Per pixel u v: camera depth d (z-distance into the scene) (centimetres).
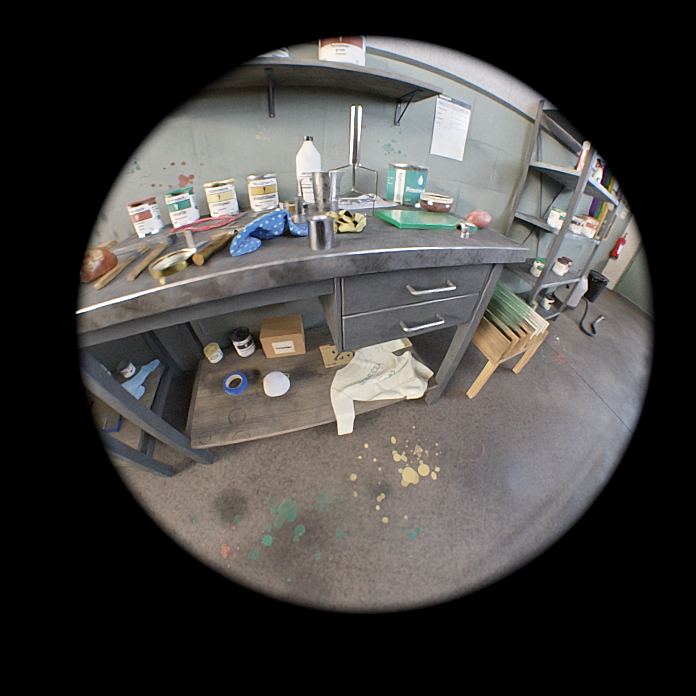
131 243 45.2
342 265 34.6
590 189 88.9
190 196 51.8
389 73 43.5
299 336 97.1
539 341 103.1
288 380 90.7
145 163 45.8
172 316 31.8
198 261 29.1
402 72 54.9
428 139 77.8
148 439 61.1
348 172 79.1
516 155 93.4
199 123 46.4
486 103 69.6
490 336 90.9
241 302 36.4
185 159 52.0
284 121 57.5
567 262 132.2
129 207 42.5
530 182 109.4
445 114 70.6
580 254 202.5
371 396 88.8
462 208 108.9
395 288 47.4
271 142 61.0
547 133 86.4
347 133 67.8
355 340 53.6
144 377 80.7
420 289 50.3
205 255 29.5
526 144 89.5
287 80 44.8
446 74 57.8
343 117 63.0
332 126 64.3
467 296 58.8
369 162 78.7
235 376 89.0
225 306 35.5
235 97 45.7
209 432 68.3
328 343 111.5
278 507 65.6
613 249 243.1
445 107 68.3
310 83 48.9
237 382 88.3
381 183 86.8
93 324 21.4
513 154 92.6
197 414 73.0
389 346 111.0
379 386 92.4
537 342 102.3
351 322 49.2
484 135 81.5
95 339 26.0
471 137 81.1
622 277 258.4
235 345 95.3
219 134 51.9
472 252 42.7
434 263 41.1
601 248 222.9
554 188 118.8
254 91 46.6
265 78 41.2
